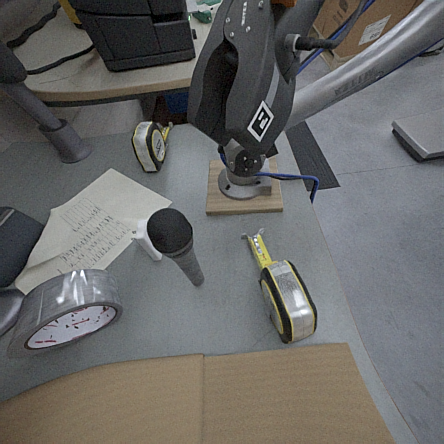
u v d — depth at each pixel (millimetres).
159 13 590
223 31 214
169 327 344
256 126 212
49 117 539
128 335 343
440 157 1519
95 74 673
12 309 379
